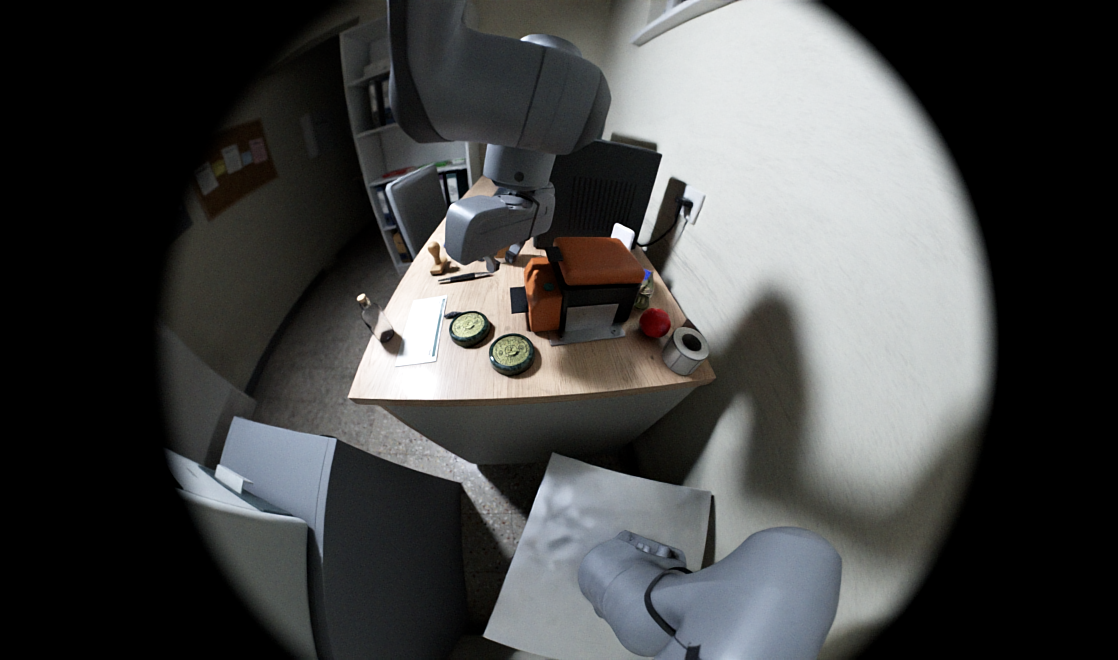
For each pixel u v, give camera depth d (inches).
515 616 9.16
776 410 11.72
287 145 22.38
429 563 15.68
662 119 19.27
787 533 3.66
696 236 19.04
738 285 14.93
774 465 11.19
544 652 7.39
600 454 35.71
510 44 2.73
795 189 8.32
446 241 9.44
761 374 13.20
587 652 7.57
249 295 25.89
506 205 9.55
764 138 8.89
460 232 8.78
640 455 33.52
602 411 17.55
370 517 10.57
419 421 15.34
